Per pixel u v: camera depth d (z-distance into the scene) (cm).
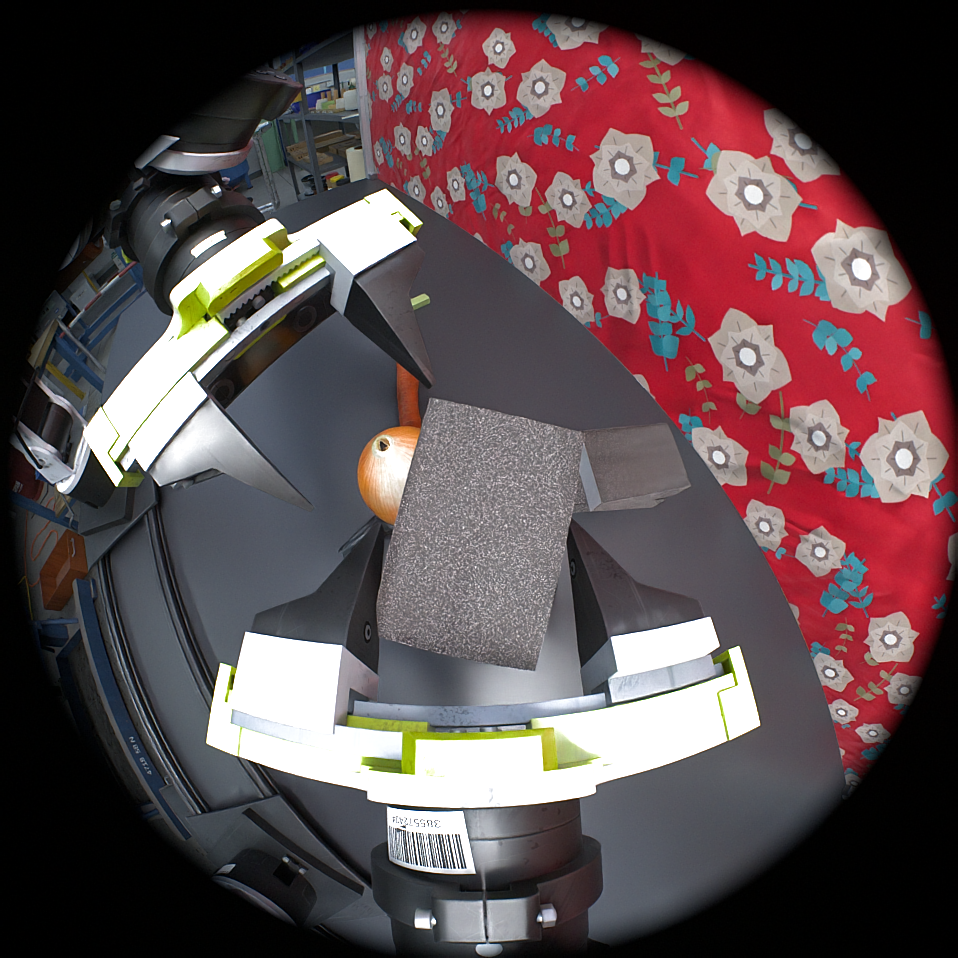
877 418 13.5
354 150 83.6
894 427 12.1
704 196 17.0
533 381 37.2
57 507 68.2
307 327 18.1
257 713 6.9
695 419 33.7
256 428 32.8
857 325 12.0
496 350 38.4
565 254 35.7
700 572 30.8
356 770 6.9
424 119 33.6
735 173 13.1
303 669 8.1
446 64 20.8
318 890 12.4
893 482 13.4
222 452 9.9
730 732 6.8
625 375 38.8
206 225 7.4
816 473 21.7
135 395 8.1
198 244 7.4
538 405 36.1
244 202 8.3
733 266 19.5
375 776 5.5
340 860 15.8
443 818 5.0
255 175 235.6
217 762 19.5
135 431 8.2
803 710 24.5
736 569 31.2
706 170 14.9
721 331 24.8
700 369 29.5
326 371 35.9
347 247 11.2
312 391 34.9
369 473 23.4
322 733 6.9
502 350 38.5
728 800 20.7
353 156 85.5
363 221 11.4
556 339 39.9
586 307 38.8
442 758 5.8
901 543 13.4
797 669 26.8
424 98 29.3
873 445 14.7
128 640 22.1
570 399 36.7
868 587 17.8
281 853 13.9
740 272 19.3
